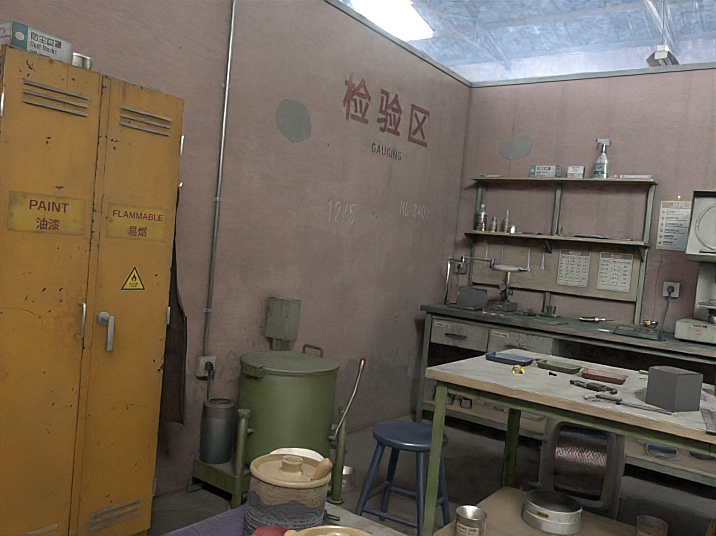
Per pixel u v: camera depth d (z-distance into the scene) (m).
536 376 2.016
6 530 1.764
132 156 1.968
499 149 4.461
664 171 3.827
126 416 2.046
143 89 1.976
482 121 4.545
